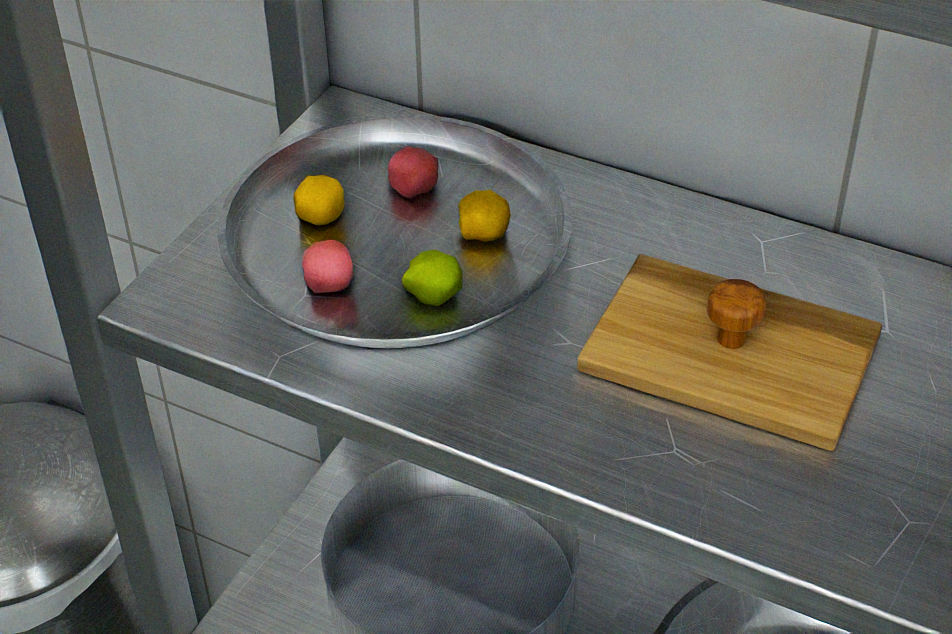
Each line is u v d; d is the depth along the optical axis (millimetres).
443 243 944
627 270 928
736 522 783
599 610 1157
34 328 1493
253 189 970
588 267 931
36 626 1388
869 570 760
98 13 1159
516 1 966
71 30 1187
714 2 898
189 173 1229
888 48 863
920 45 852
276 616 1156
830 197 946
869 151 912
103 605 1436
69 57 1208
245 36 1100
